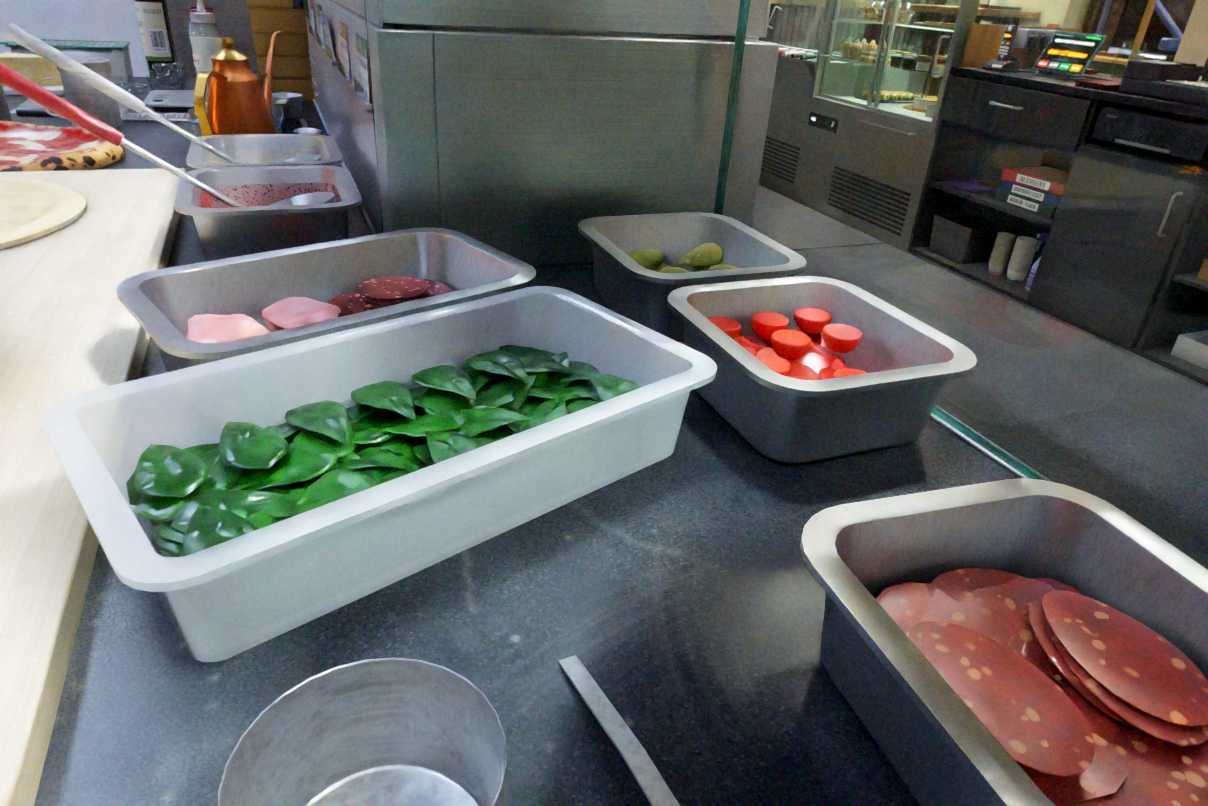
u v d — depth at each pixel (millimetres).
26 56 1513
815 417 479
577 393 500
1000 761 239
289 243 739
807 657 359
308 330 484
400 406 456
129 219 804
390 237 656
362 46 754
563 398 487
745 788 299
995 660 306
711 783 300
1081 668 309
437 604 375
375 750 293
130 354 541
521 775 298
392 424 457
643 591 391
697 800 293
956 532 364
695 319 536
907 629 336
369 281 642
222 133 1040
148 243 743
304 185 856
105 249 722
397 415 473
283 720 263
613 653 354
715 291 589
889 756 307
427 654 348
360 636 355
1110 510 362
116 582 376
